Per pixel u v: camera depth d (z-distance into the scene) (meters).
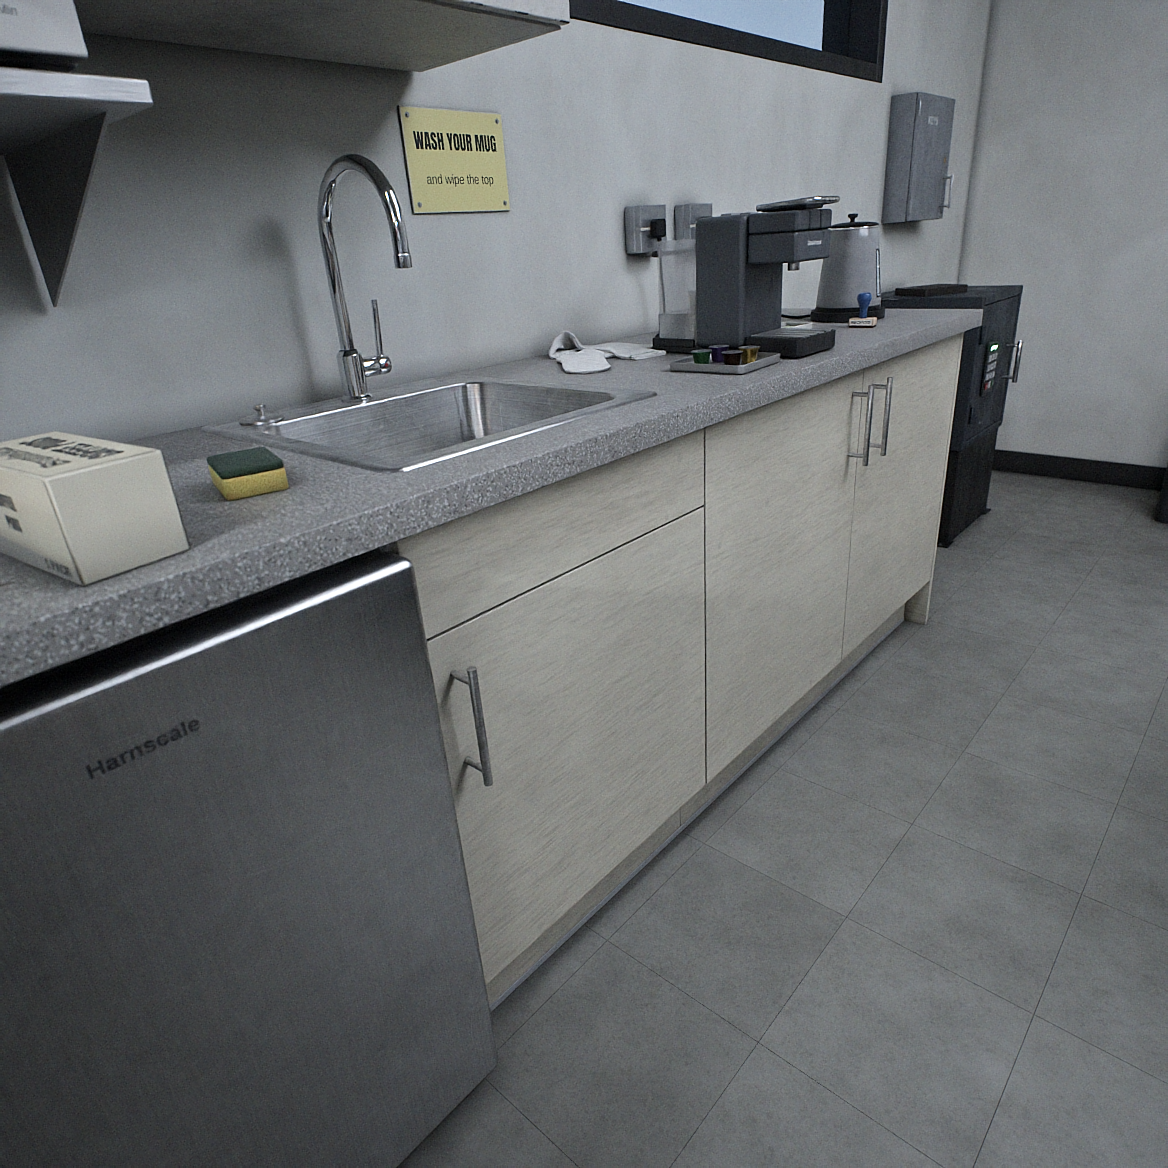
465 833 1.026
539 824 1.142
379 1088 0.956
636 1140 1.071
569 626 1.089
